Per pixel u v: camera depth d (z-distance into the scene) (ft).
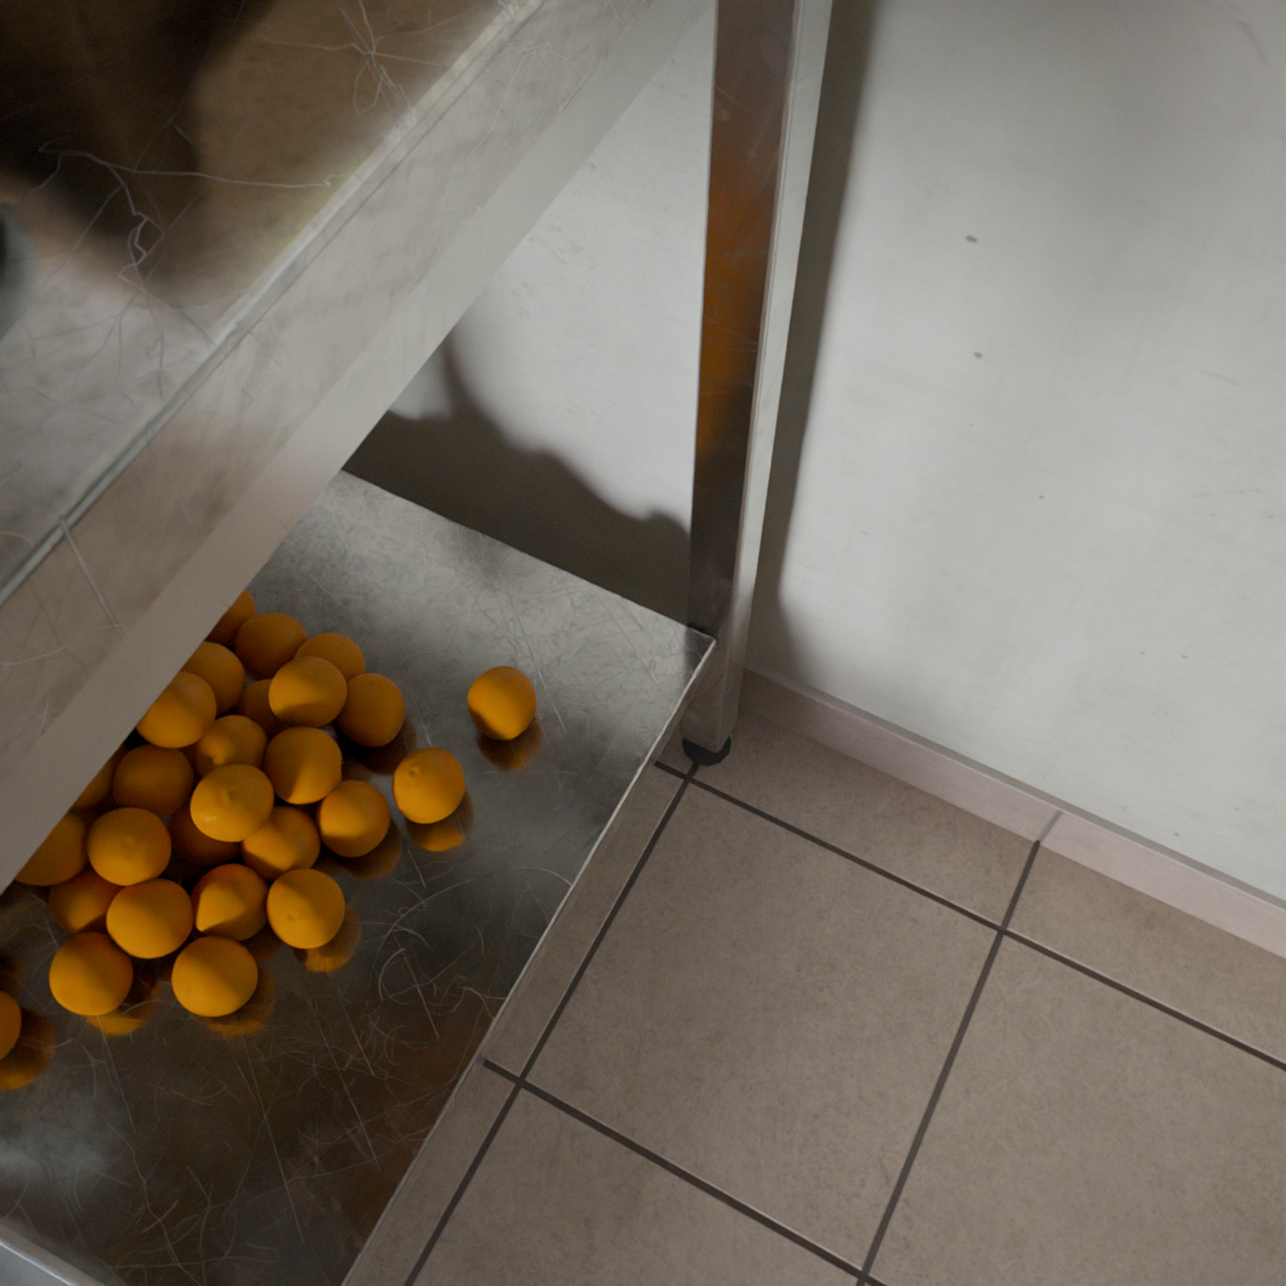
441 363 3.295
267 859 2.750
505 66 0.951
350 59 0.915
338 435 1.116
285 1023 2.721
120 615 0.806
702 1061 3.437
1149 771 3.200
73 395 0.765
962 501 2.733
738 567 2.888
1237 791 3.084
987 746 3.484
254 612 3.120
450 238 0.983
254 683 2.980
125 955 2.690
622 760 3.011
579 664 3.138
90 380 0.771
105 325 0.792
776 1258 3.201
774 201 1.984
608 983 3.542
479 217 1.181
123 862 2.630
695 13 1.432
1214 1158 3.303
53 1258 2.459
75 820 2.692
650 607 3.792
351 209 0.855
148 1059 2.688
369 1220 2.531
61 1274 2.342
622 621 3.196
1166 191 1.941
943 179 2.117
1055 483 2.553
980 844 3.727
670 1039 3.466
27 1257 2.356
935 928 3.607
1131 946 3.575
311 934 2.687
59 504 0.730
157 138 0.876
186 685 2.737
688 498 3.235
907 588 3.083
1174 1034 3.457
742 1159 3.315
